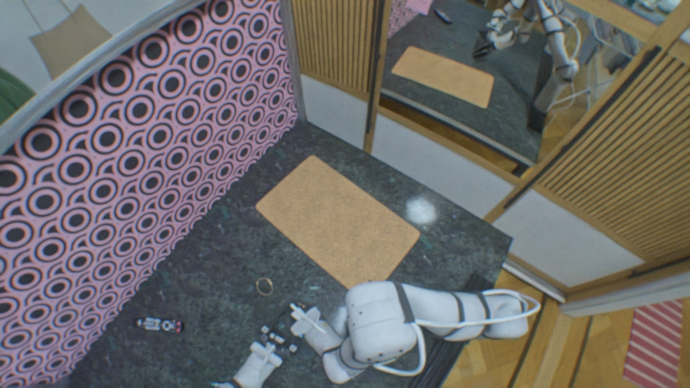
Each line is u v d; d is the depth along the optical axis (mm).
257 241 1015
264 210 1073
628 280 1003
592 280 1223
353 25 1018
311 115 1717
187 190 911
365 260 977
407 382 772
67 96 430
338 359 510
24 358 529
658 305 1415
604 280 1150
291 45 919
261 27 793
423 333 850
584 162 829
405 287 395
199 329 849
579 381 1248
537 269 1477
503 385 1296
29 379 558
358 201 1092
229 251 994
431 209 1077
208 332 846
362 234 1025
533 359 1354
